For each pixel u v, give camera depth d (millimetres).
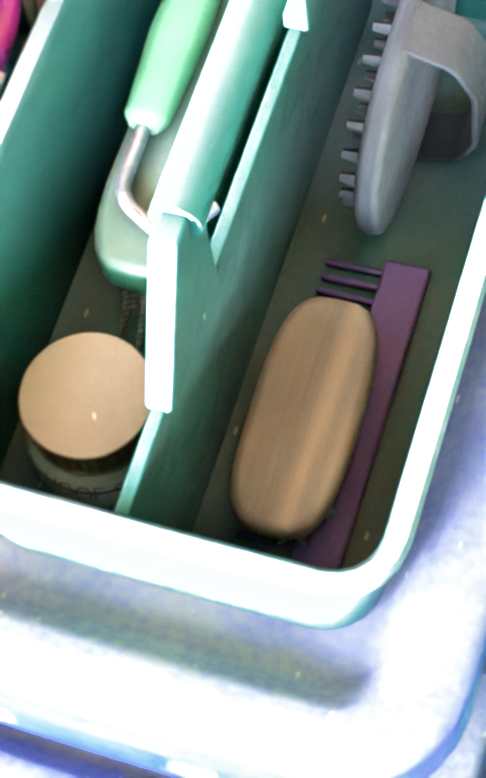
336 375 849
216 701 815
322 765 800
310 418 840
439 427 750
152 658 826
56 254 893
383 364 890
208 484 873
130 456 832
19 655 828
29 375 835
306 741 805
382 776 800
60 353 840
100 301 918
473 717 1180
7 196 830
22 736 1199
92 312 916
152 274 726
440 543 844
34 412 827
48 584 857
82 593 855
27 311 873
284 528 818
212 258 772
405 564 854
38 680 822
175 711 814
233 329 850
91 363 837
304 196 934
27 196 850
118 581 857
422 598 833
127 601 852
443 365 762
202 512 866
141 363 836
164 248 718
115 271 855
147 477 761
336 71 939
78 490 842
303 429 838
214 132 734
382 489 868
